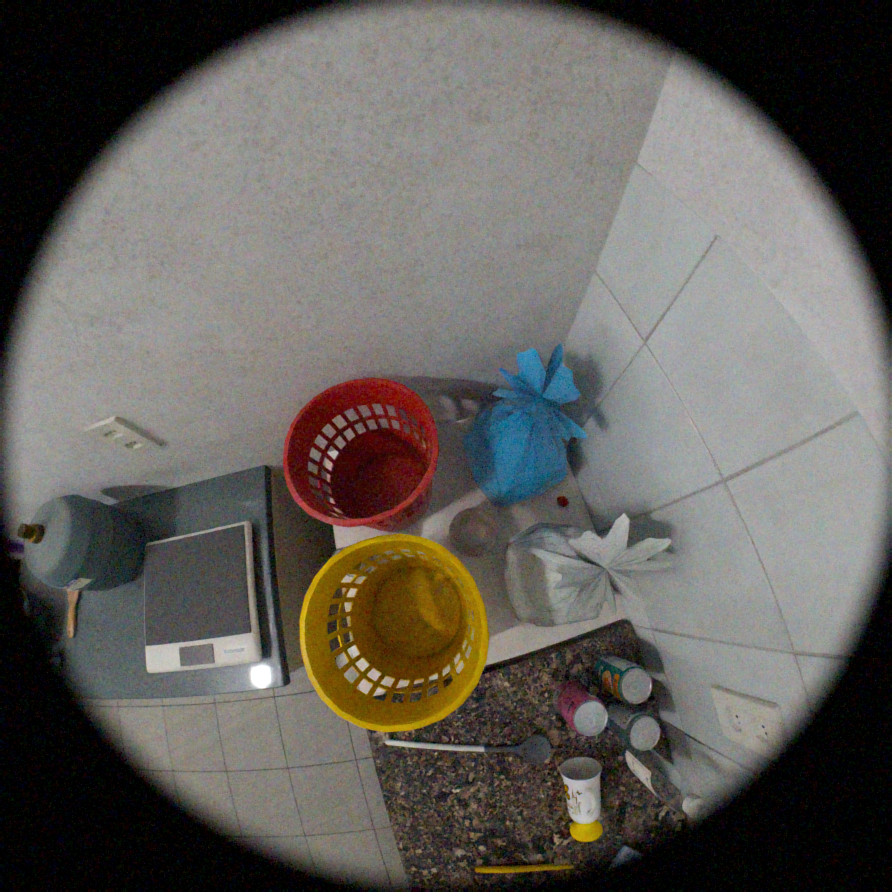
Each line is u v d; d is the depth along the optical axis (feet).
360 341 1.595
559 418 1.524
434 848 1.392
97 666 1.785
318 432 1.807
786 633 0.833
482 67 0.693
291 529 2.654
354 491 2.365
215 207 0.848
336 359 1.663
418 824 1.461
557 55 0.679
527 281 1.506
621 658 1.690
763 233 0.689
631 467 1.651
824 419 0.657
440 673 1.509
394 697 1.790
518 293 1.566
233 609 1.933
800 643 0.773
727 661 1.118
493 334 1.809
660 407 1.330
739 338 0.870
